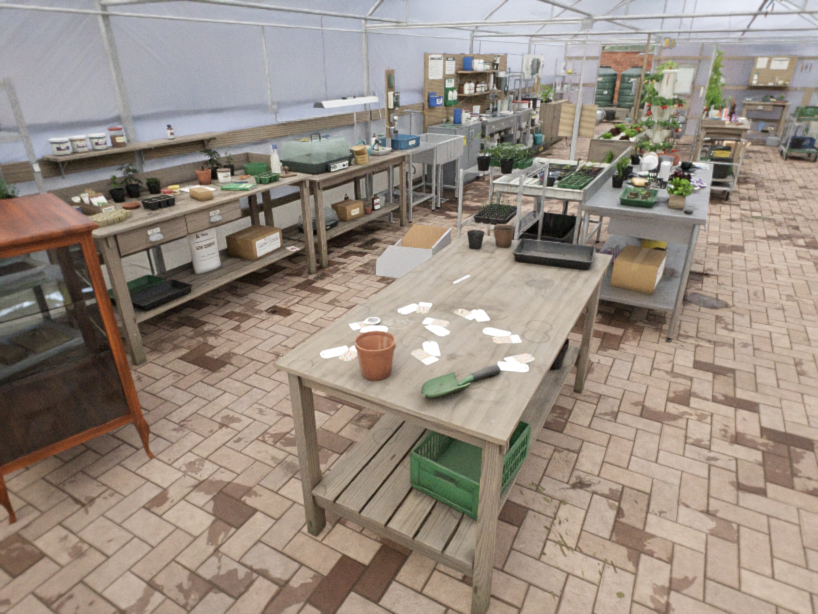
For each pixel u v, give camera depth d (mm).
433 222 5926
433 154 6058
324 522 2062
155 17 3534
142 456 2446
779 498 2207
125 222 2971
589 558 1944
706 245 5183
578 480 2303
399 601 1791
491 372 1596
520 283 2284
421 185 6997
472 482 1728
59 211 2082
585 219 3371
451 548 1692
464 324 1933
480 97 8534
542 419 2295
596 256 2593
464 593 1817
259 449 2489
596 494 2233
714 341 3436
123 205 3252
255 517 2121
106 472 2352
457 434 1478
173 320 3719
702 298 4036
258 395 2888
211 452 2472
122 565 1920
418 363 1687
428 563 1925
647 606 1777
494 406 1478
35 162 2652
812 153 10154
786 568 1905
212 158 3925
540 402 2408
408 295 2171
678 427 2635
